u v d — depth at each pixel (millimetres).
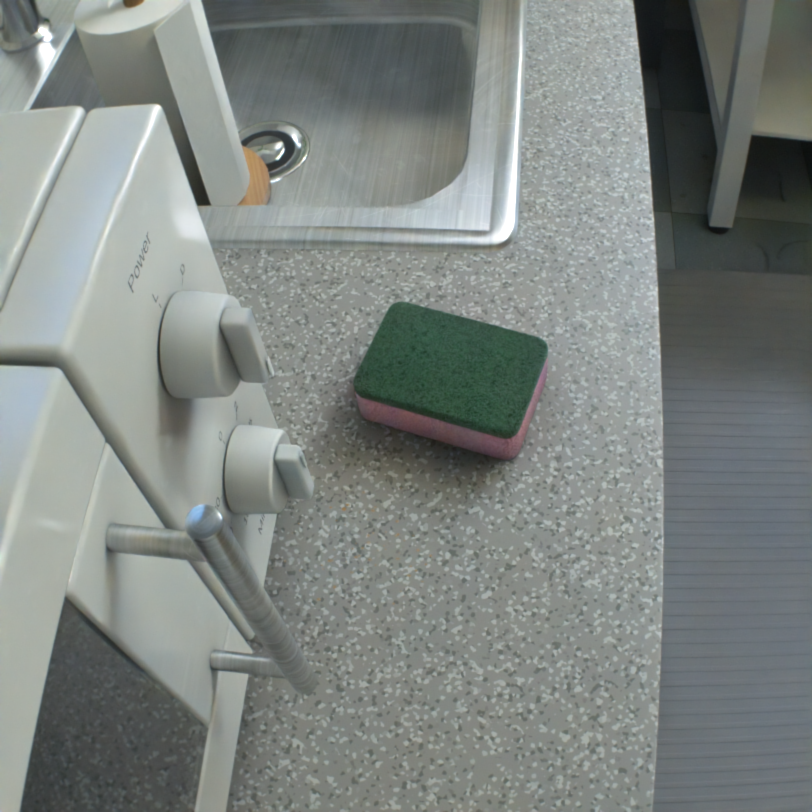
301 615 513
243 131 961
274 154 935
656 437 547
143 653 344
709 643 1378
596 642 489
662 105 1982
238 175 860
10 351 282
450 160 911
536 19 756
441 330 560
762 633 1375
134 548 310
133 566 335
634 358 576
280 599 519
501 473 545
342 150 933
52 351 280
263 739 479
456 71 981
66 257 298
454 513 536
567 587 507
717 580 1429
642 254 616
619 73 711
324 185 910
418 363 550
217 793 432
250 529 477
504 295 609
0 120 339
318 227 649
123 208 311
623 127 679
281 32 1049
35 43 813
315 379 590
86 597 297
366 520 539
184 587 387
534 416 562
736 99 1495
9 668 247
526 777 456
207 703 418
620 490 532
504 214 638
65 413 280
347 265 633
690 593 1424
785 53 1713
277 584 524
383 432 566
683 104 1980
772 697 1320
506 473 545
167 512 368
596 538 519
